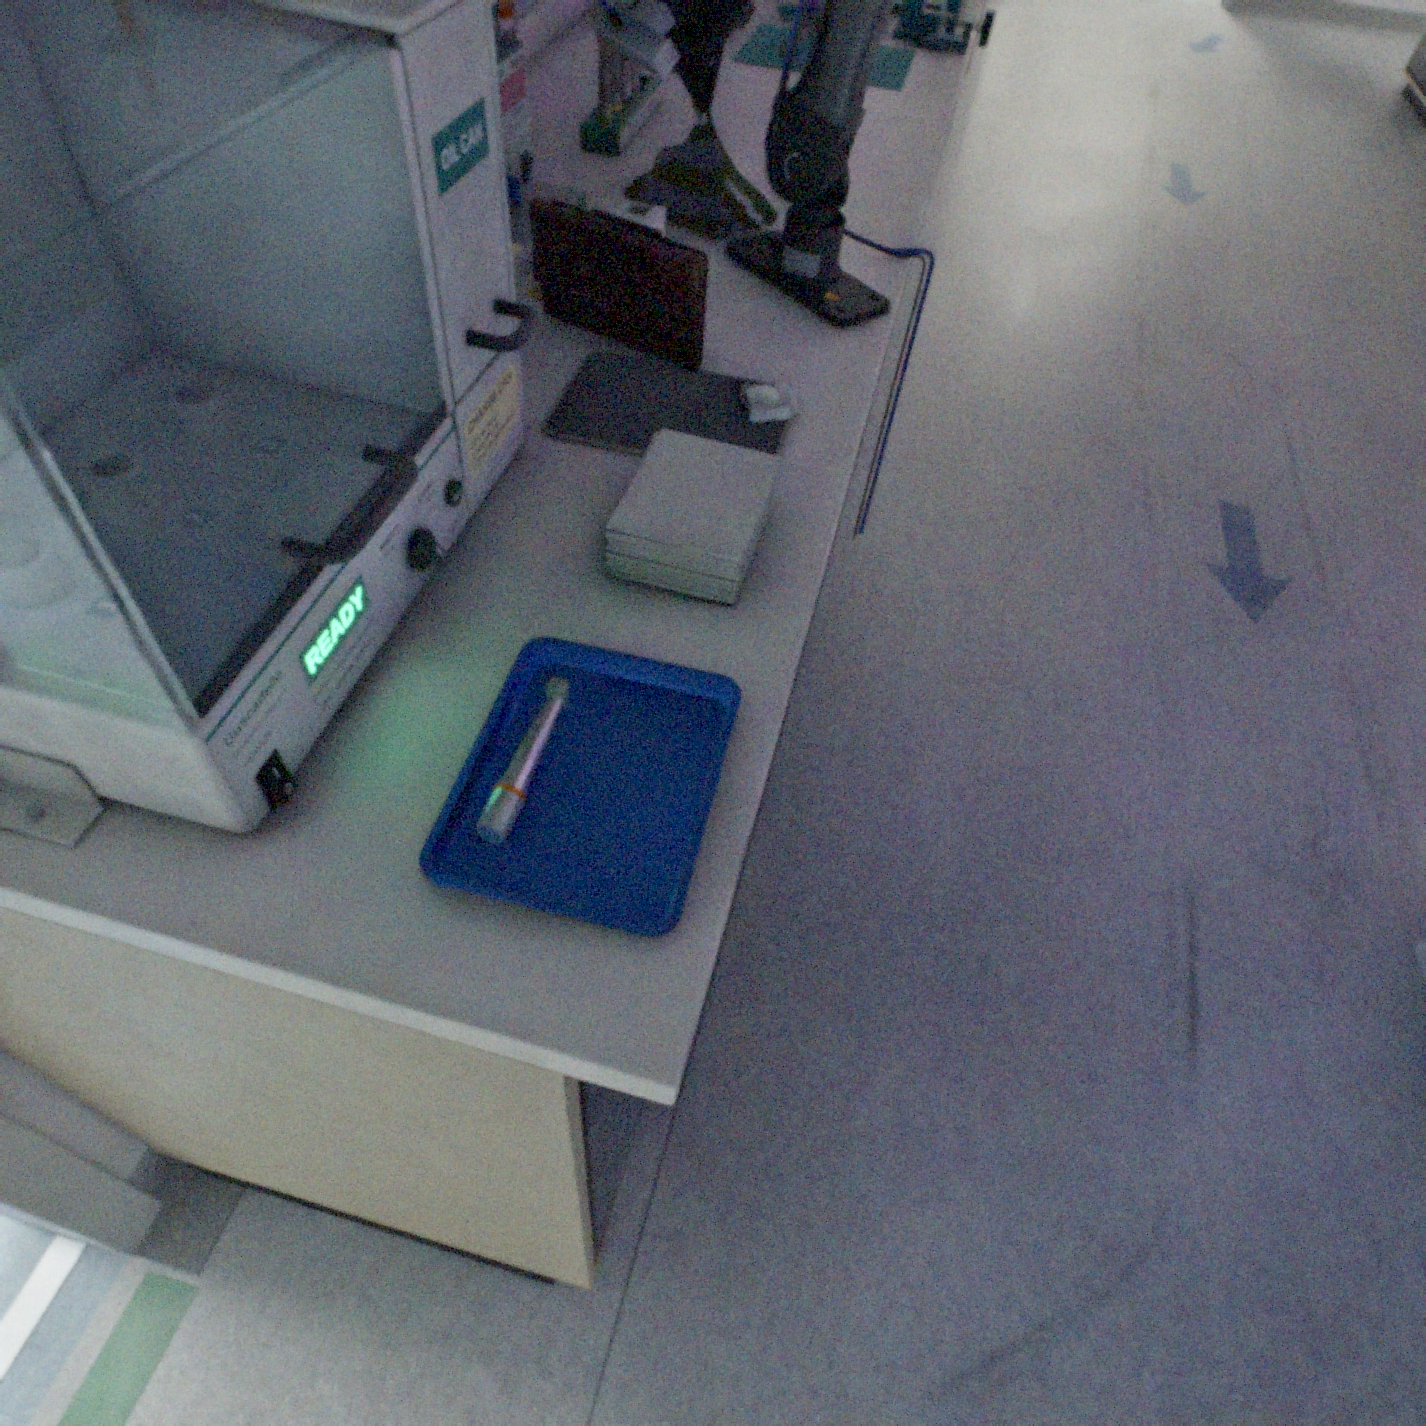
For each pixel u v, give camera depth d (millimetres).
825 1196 1249
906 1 1506
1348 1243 1268
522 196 1017
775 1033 1385
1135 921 1556
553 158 1117
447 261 544
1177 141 3984
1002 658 1922
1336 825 1720
